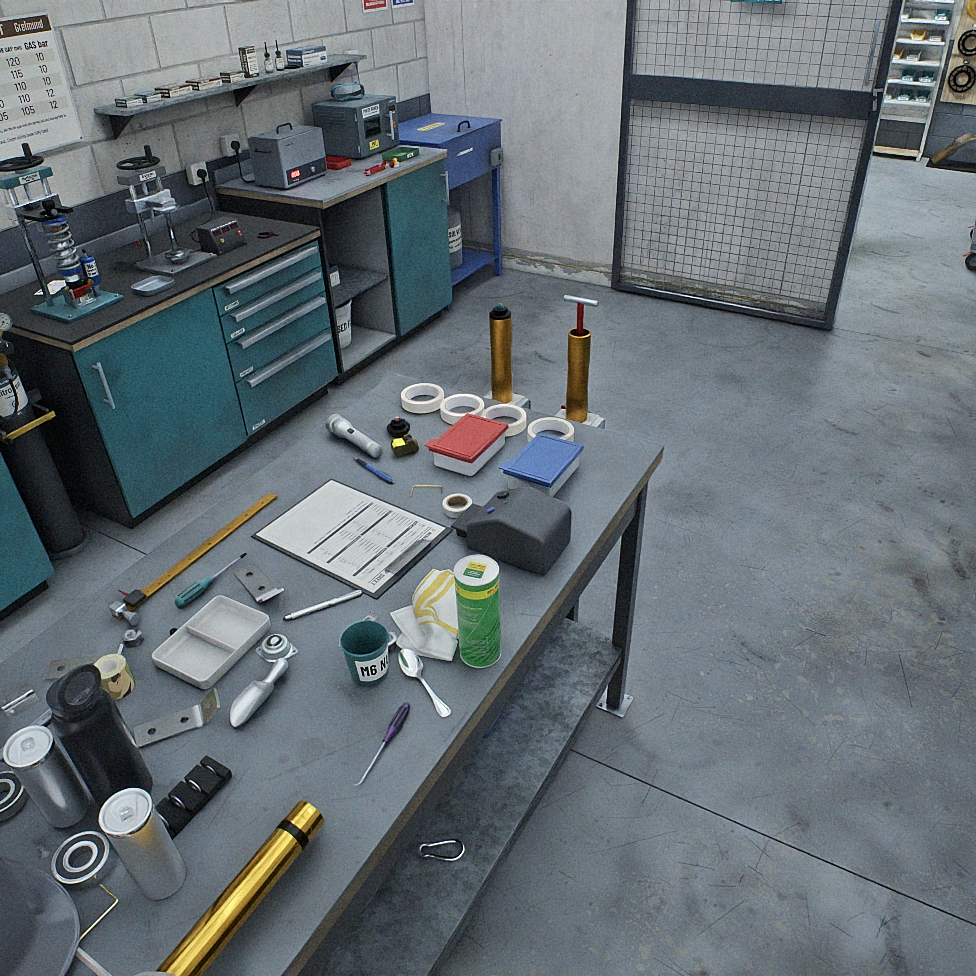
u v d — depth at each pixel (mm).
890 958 1637
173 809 1026
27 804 1051
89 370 2510
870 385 3659
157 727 1147
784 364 3847
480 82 4449
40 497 2656
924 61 6613
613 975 1637
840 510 2903
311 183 3433
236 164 3529
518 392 3686
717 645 2387
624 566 1902
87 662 1254
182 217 3356
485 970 1653
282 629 1312
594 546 1474
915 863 1806
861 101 3497
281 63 3439
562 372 3834
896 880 1776
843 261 3906
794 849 1851
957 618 2441
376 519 1538
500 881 1814
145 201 2805
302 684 1216
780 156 3863
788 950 1663
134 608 1357
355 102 3709
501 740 1837
